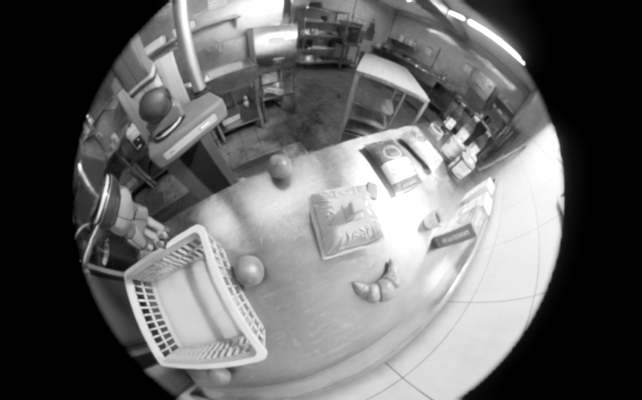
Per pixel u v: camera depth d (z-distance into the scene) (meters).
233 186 0.421
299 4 1.268
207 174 0.670
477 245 0.323
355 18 1.879
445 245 0.355
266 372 0.196
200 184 0.663
